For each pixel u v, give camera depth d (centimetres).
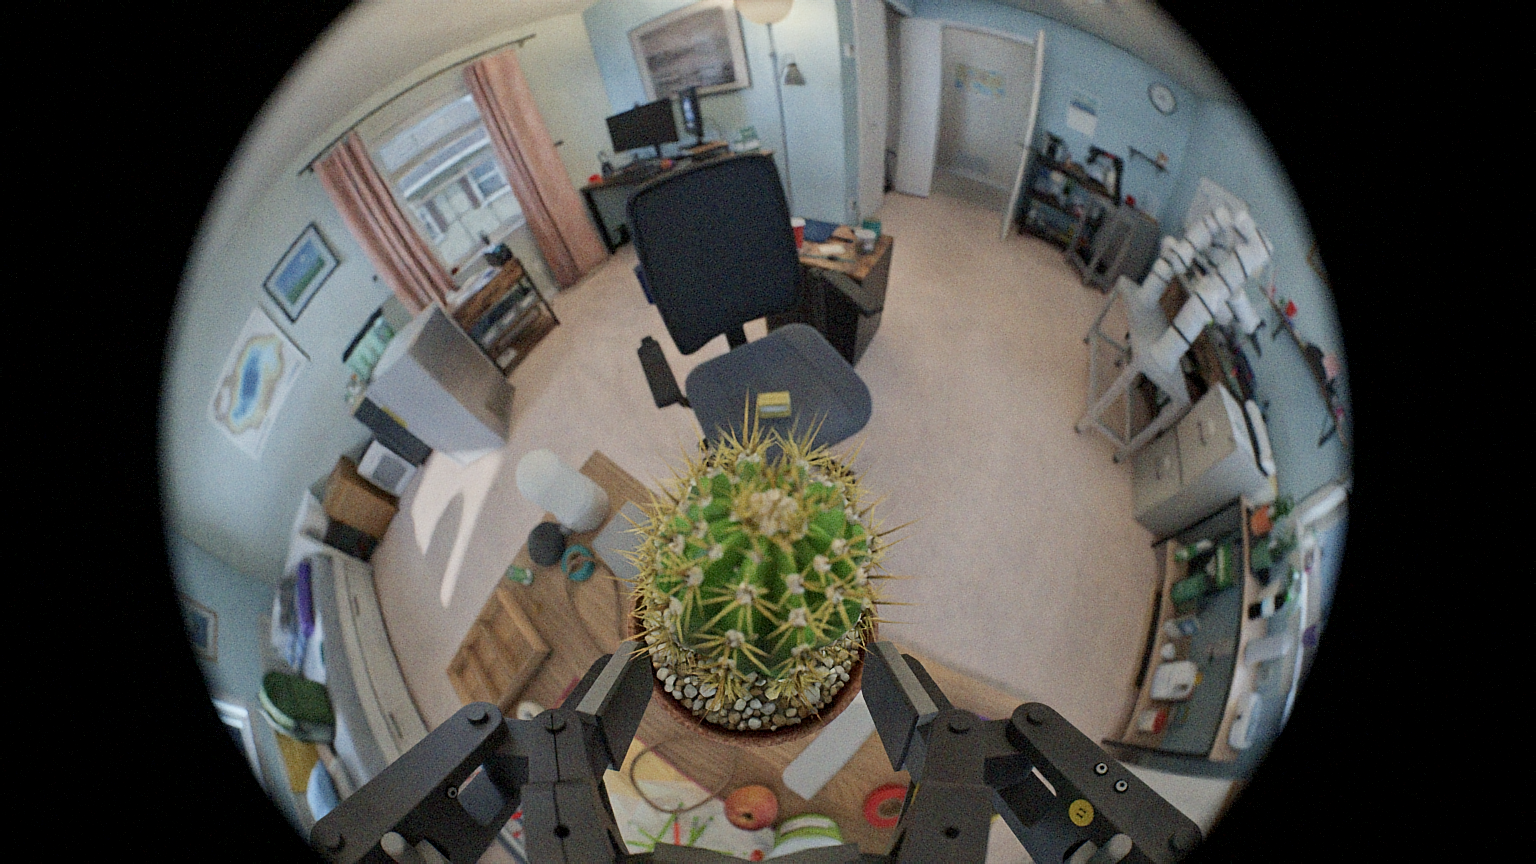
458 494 155.4
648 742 34.4
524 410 179.3
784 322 147.1
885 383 150.8
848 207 191.9
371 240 90.2
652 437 153.5
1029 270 190.8
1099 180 123.4
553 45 98.8
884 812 24.8
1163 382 67.0
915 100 179.2
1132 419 103.5
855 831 23.9
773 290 94.6
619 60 133.1
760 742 8.6
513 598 46.7
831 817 25.9
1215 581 38.8
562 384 184.2
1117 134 83.6
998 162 266.9
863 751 30.9
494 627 43.9
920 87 164.7
